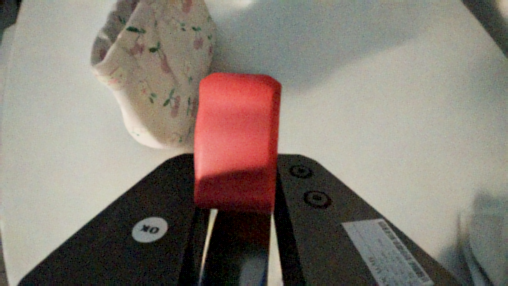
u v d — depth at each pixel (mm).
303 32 248
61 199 187
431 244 177
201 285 70
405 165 200
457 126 213
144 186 75
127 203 68
